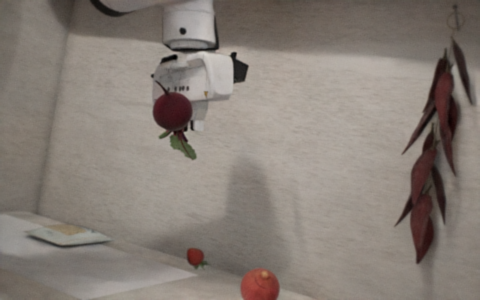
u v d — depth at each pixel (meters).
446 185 1.102
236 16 1.373
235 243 1.318
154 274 1.089
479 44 1.095
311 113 1.254
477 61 1.094
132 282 1.002
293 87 1.281
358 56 1.213
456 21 1.083
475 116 1.087
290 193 1.261
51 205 1.621
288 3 1.307
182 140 0.915
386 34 1.187
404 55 1.165
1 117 1.488
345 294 1.180
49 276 0.948
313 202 1.233
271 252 1.271
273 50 1.315
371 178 1.175
